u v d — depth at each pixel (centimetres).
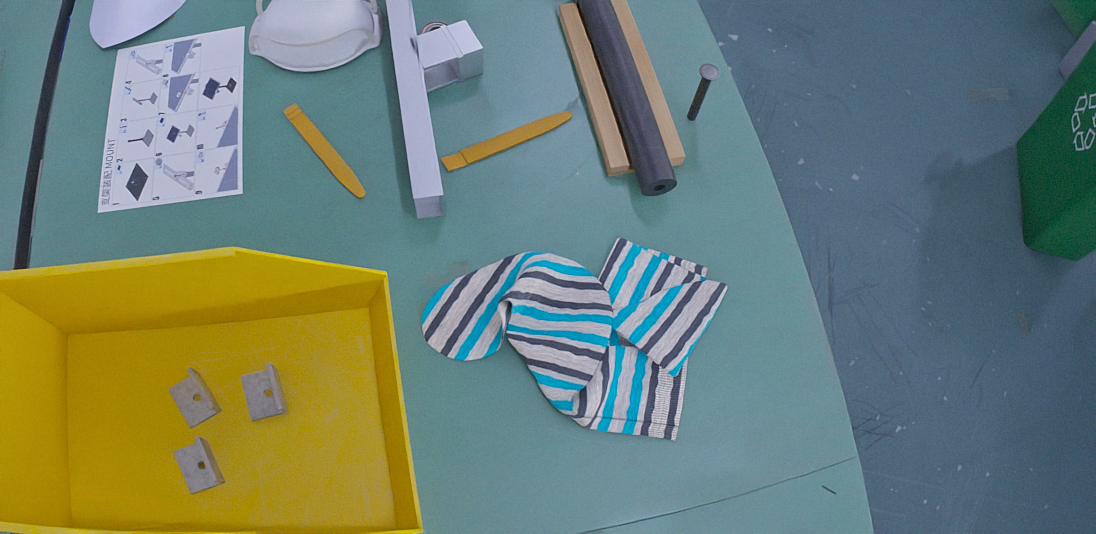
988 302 129.6
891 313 131.5
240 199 65.9
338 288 54.9
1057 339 121.7
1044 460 107.2
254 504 50.9
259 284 52.5
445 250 62.3
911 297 132.8
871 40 169.7
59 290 49.8
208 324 59.2
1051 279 129.9
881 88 161.5
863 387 124.0
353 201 65.2
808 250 140.9
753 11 175.7
